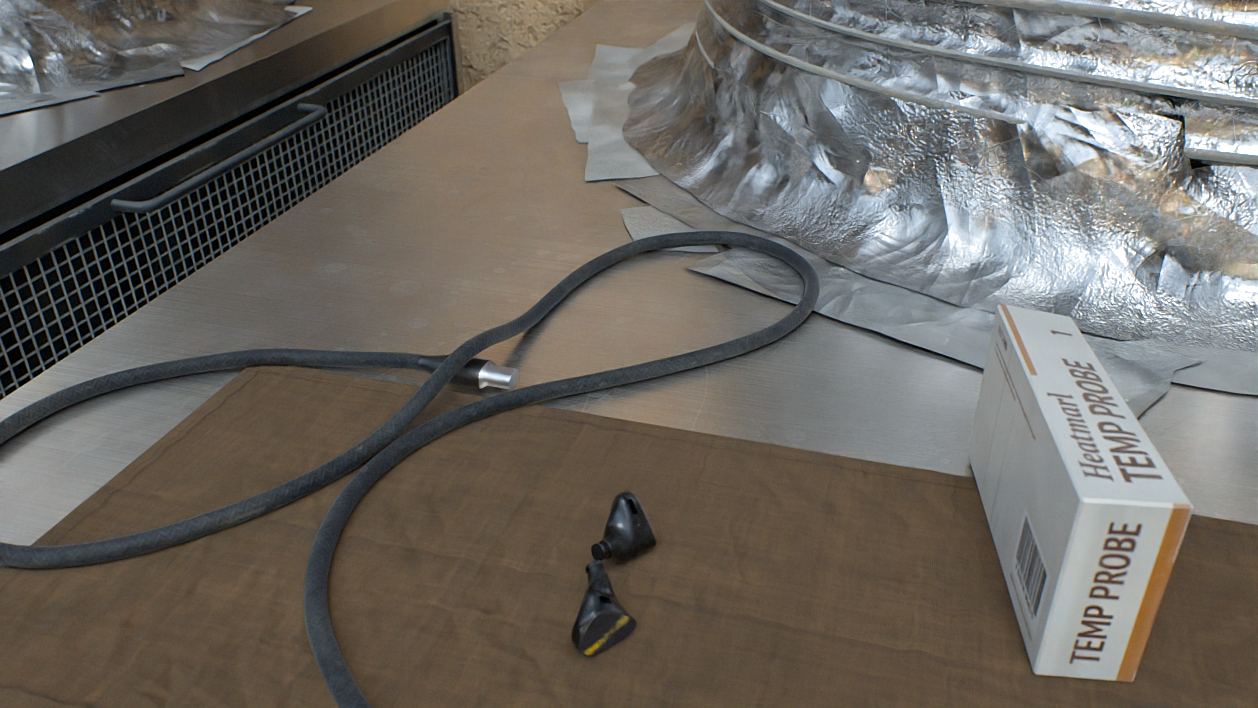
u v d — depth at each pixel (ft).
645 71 3.004
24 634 1.114
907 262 1.854
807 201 2.028
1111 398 1.088
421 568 1.199
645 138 2.487
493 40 4.908
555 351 1.635
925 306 1.749
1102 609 1.001
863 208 1.943
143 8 3.202
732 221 2.068
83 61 2.995
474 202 2.169
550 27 4.795
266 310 1.757
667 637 1.104
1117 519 0.946
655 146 2.420
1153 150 1.663
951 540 1.238
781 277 1.848
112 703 1.033
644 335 1.679
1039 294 1.739
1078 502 0.947
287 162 3.428
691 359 1.572
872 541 1.237
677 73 2.736
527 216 2.105
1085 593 0.993
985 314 1.722
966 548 1.225
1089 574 0.981
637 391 1.532
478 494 1.317
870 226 1.923
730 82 2.276
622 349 1.640
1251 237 1.657
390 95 4.013
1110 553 0.966
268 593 1.166
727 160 2.228
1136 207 1.697
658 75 2.902
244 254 1.949
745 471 1.357
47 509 1.301
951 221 1.836
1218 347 1.628
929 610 1.135
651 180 2.265
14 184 2.378
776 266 1.887
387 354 1.564
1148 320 1.680
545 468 1.363
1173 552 0.958
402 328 1.702
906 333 1.668
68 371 1.586
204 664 1.076
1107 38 1.648
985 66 1.765
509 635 1.108
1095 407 1.068
